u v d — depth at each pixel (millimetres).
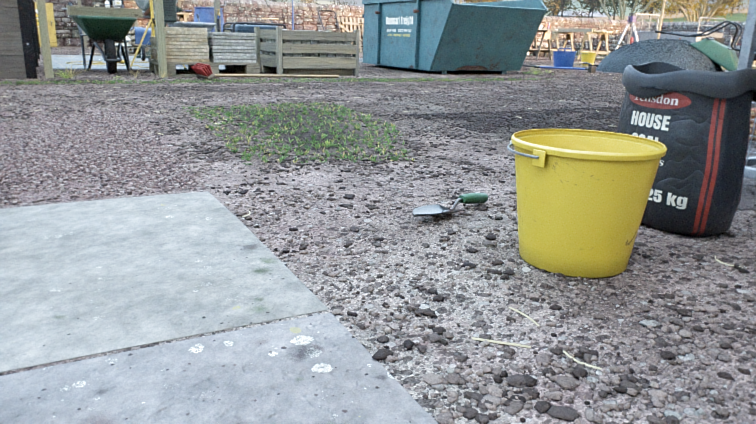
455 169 2189
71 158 2183
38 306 1014
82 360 858
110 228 1423
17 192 1702
